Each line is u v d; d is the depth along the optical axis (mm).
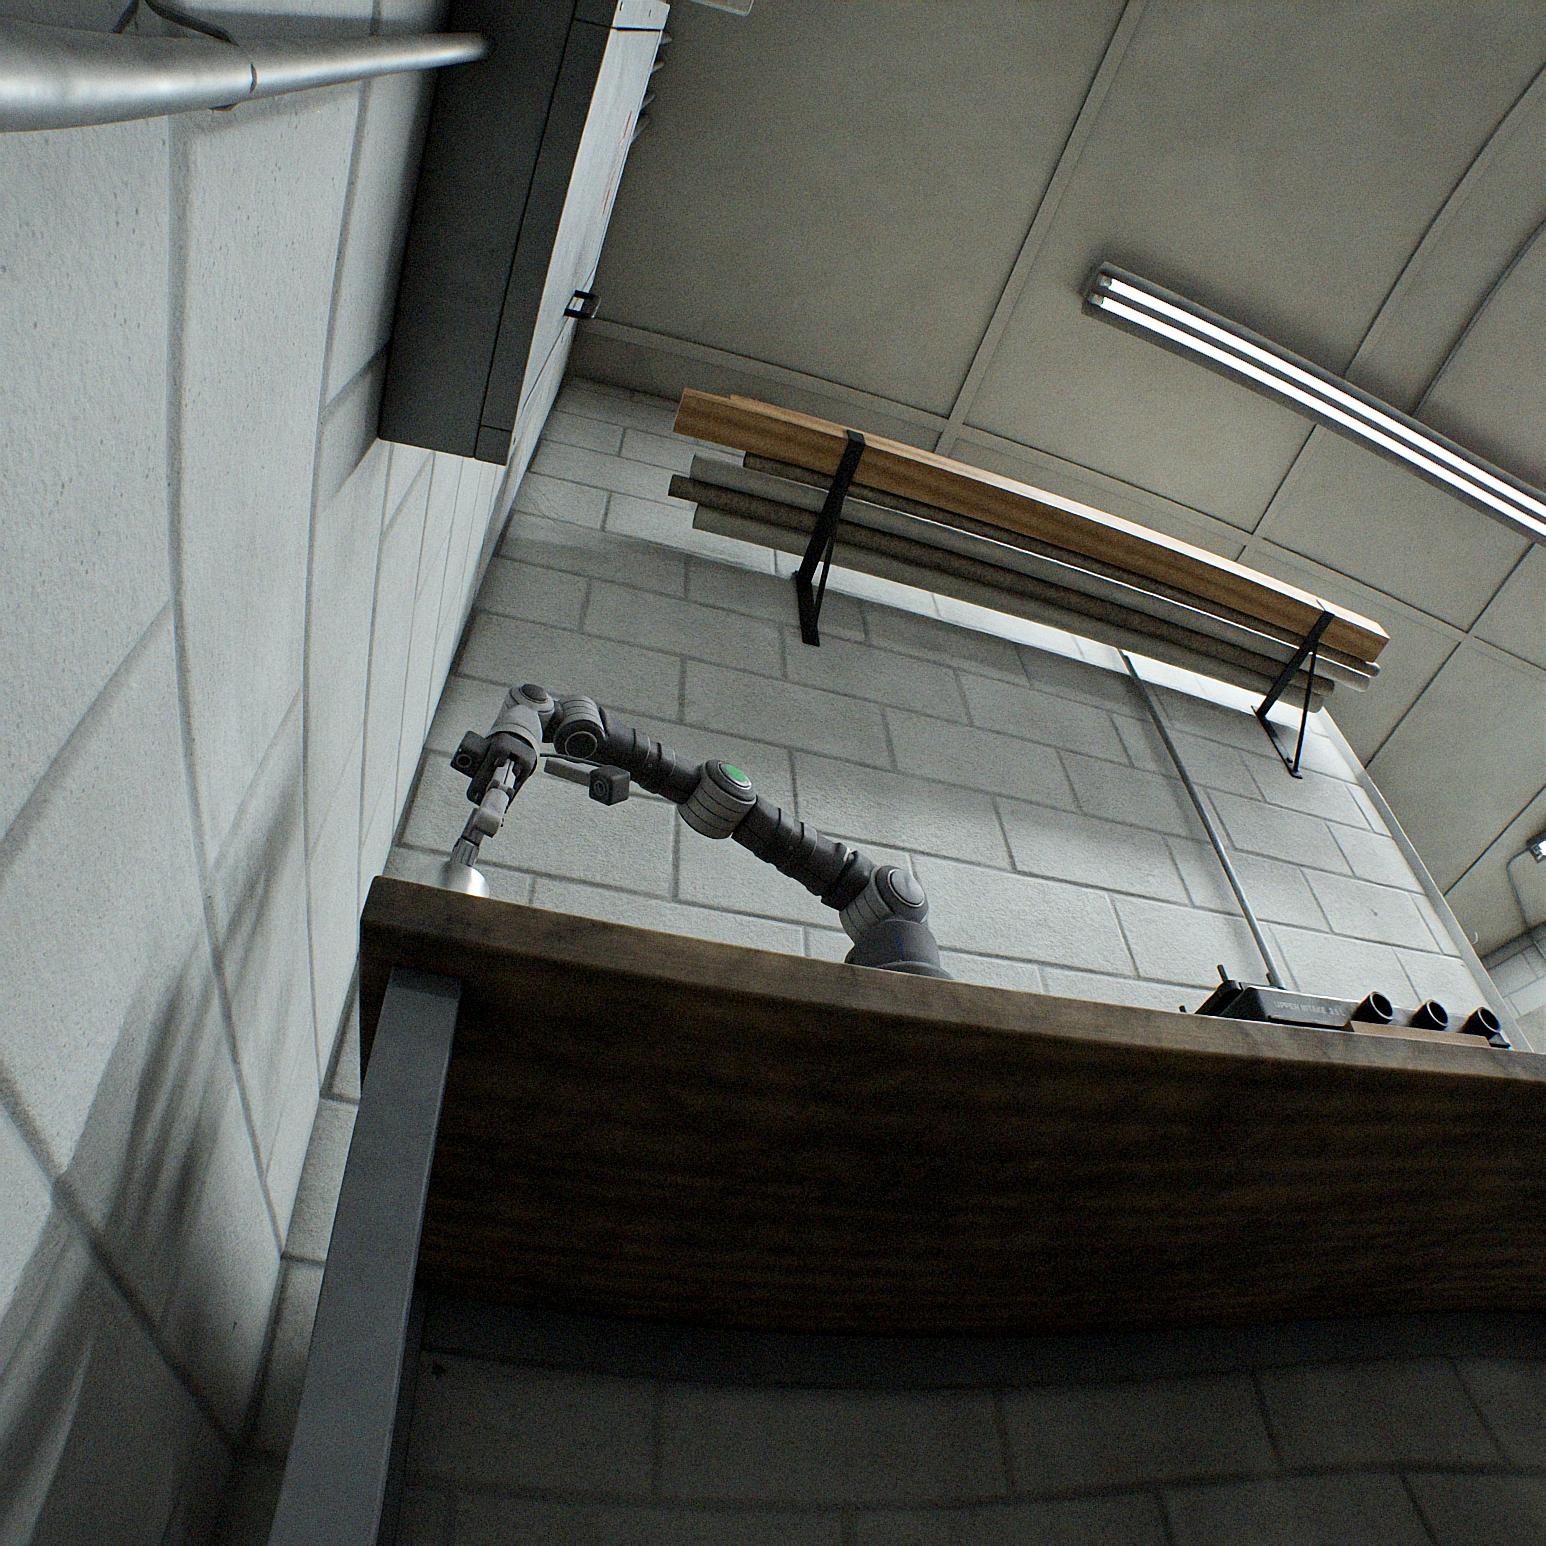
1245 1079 633
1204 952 1728
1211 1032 623
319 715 738
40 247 219
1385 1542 984
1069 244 2543
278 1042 779
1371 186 2367
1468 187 2349
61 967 331
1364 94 2210
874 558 2240
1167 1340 1042
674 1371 881
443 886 572
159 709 398
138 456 315
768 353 2772
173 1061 493
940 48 2181
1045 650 2392
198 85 218
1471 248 2470
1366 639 2388
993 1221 764
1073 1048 589
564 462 2357
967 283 2632
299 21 324
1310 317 2648
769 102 2282
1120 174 2396
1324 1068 635
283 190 368
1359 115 2244
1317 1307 1071
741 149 2369
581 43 522
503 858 1403
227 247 334
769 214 2495
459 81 532
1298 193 2395
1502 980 4821
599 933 538
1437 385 2770
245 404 412
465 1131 639
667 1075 591
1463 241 2457
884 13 2122
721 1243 771
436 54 413
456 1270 822
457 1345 835
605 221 1048
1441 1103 698
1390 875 2170
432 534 1106
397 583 954
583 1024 554
